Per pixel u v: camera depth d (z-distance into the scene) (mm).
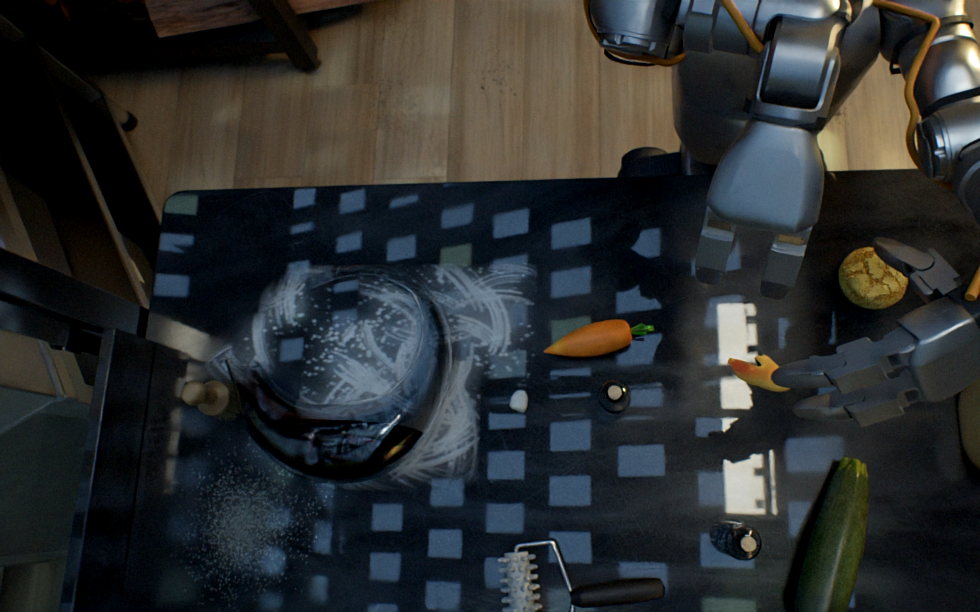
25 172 1712
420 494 996
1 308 876
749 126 611
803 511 923
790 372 600
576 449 981
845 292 970
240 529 1021
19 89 1771
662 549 936
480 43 2139
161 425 1073
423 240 1082
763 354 975
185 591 1011
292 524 1012
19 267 882
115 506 1012
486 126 2074
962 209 981
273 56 2231
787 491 931
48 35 2373
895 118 1911
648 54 823
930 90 739
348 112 2148
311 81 2191
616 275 1028
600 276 1031
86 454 977
